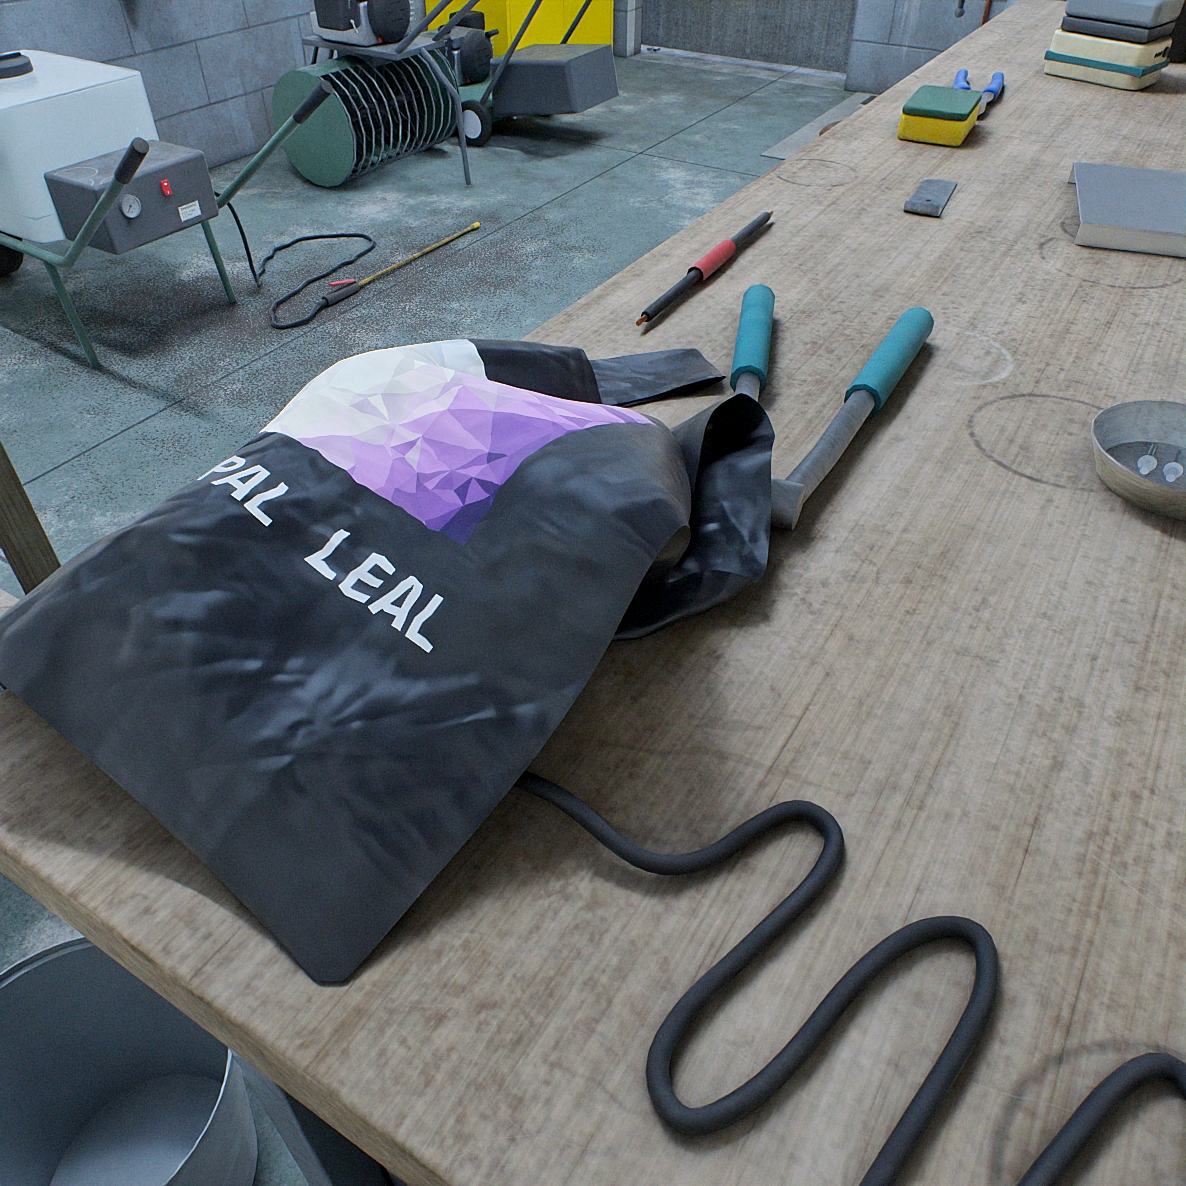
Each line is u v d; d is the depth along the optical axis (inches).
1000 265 29.07
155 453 85.33
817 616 17.22
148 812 13.24
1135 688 15.91
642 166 144.92
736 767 14.65
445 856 12.71
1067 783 14.44
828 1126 10.82
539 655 13.70
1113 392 23.30
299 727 13.31
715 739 15.07
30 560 50.06
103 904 12.88
